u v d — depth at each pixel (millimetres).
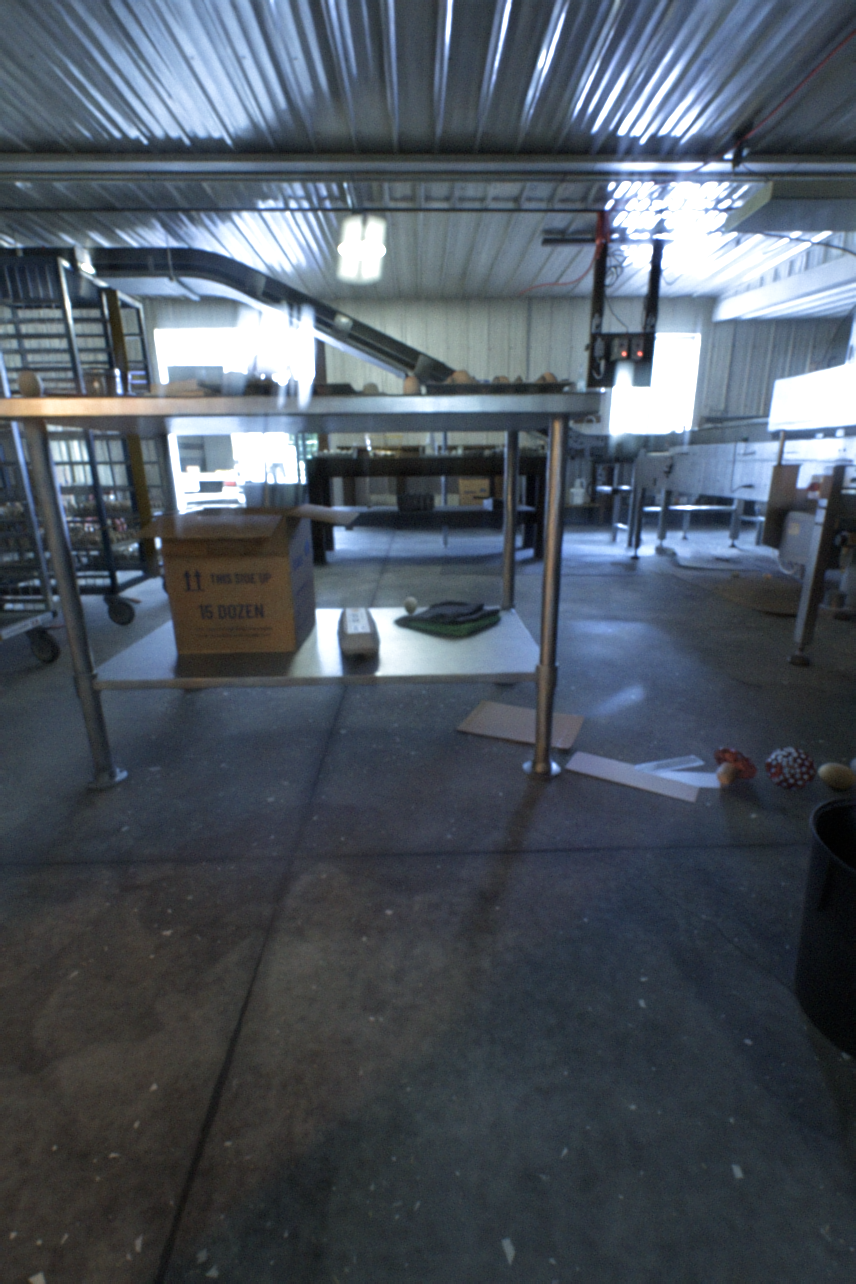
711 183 3613
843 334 6522
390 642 1591
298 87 2758
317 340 6539
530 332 6429
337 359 6457
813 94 2839
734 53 2572
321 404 1125
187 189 3744
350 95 2841
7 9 2284
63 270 2451
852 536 2091
